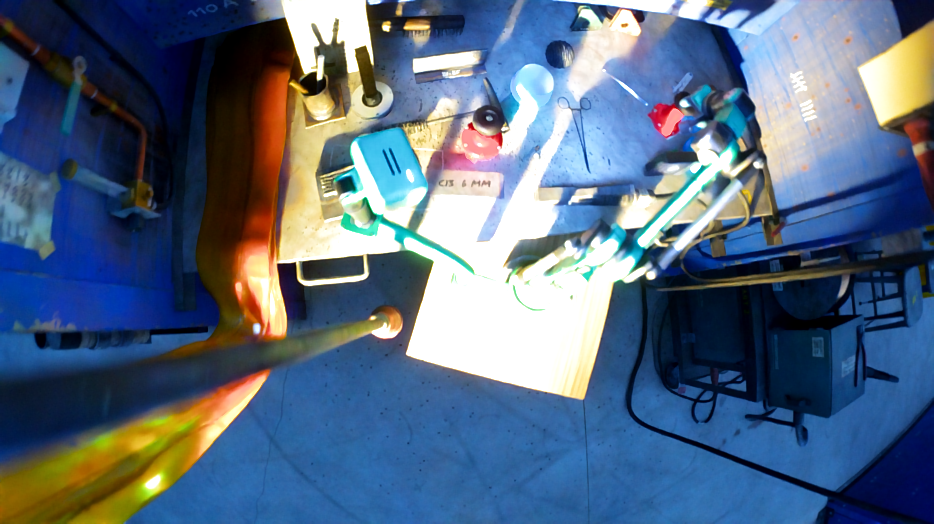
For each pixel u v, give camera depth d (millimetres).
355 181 444
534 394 1568
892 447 1616
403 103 741
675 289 953
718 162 404
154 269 597
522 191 731
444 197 719
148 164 586
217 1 513
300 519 1420
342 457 1479
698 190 430
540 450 1535
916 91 221
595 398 1581
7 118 207
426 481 1488
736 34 772
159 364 100
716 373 1367
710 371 1395
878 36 367
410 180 439
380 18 719
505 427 1541
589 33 799
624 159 757
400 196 432
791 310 924
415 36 761
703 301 1373
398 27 723
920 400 1727
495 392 1560
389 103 720
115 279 483
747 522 1523
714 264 1042
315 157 715
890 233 440
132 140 533
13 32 203
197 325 724
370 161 427
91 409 63
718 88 810
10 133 261
